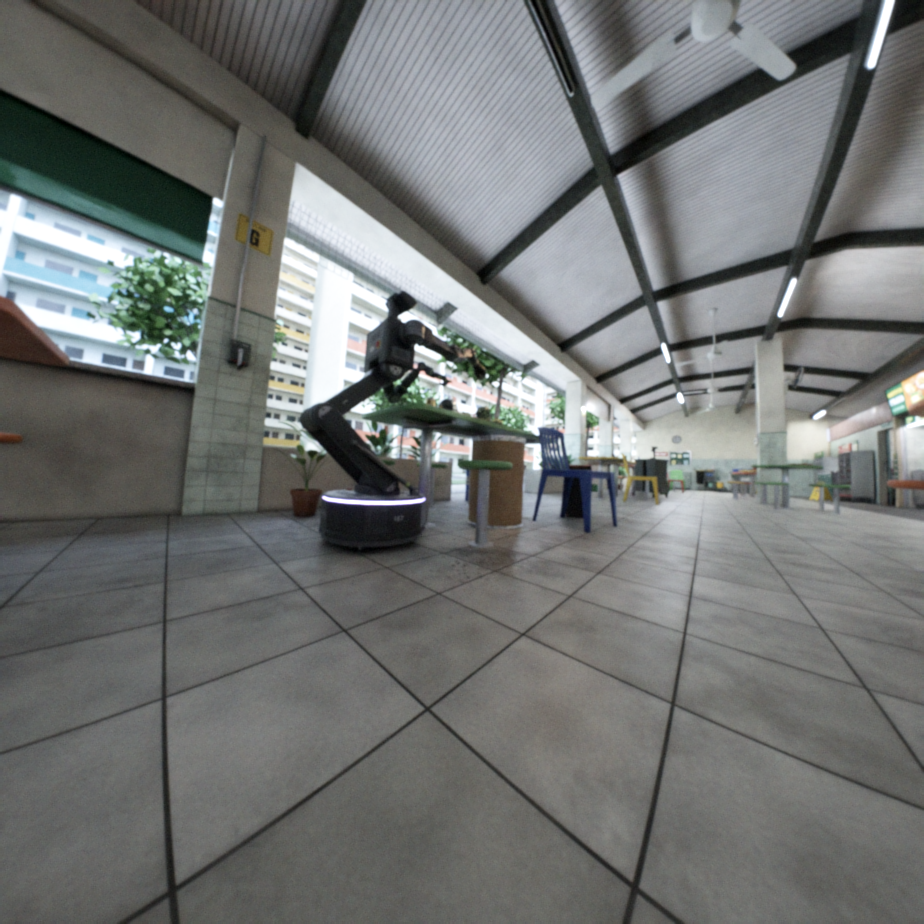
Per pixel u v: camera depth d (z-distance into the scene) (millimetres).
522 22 1938
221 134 1892
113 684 422
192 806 276
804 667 547
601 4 1822
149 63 1537
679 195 3235
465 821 285
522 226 3530
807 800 300
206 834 253
